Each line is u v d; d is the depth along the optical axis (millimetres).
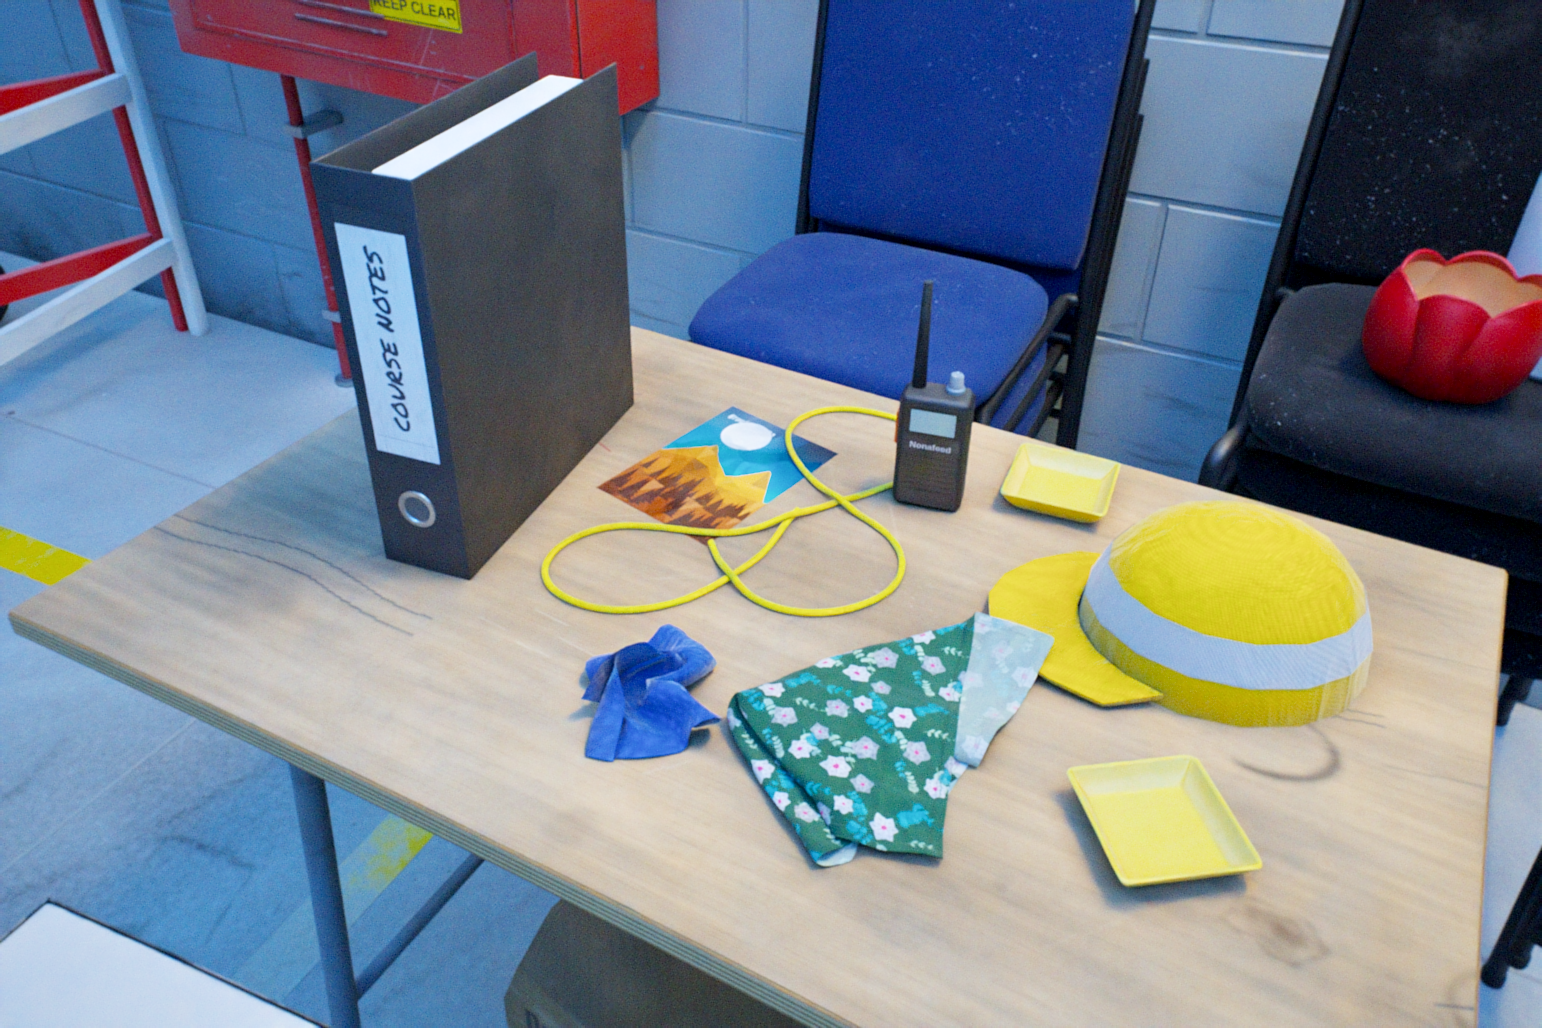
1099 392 1974
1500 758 1824
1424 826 782
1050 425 2042
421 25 1924
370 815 1688
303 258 2665
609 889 726
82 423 2491
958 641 893
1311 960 701
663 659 843
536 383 992
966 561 990
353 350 877
